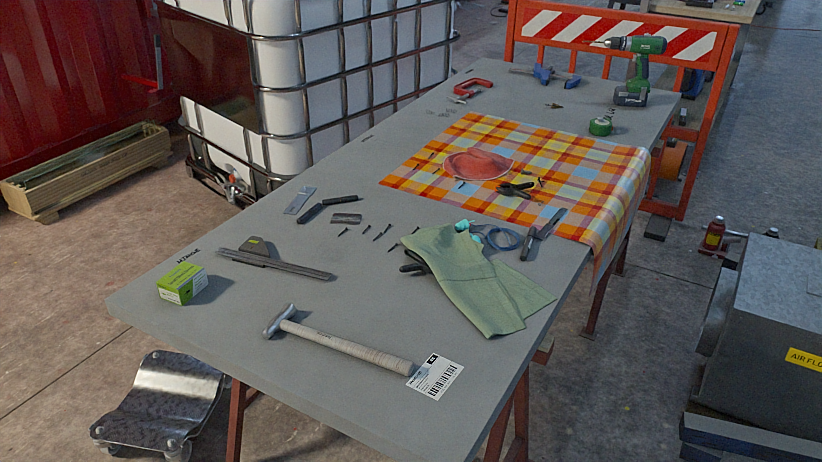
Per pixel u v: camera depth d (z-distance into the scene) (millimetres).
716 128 4083
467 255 1493
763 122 4173
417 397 1128
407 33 2942
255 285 1398
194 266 1380
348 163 1904
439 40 3126
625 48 2250
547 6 2859
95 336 2383
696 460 1769
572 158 1944
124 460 1921
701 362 2294
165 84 3782
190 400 2016
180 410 1982
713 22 2578
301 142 2733
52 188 3009
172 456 1827
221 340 1248
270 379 1162
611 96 2397
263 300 1354
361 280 1416
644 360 2300
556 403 2125
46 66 3085
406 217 1645
